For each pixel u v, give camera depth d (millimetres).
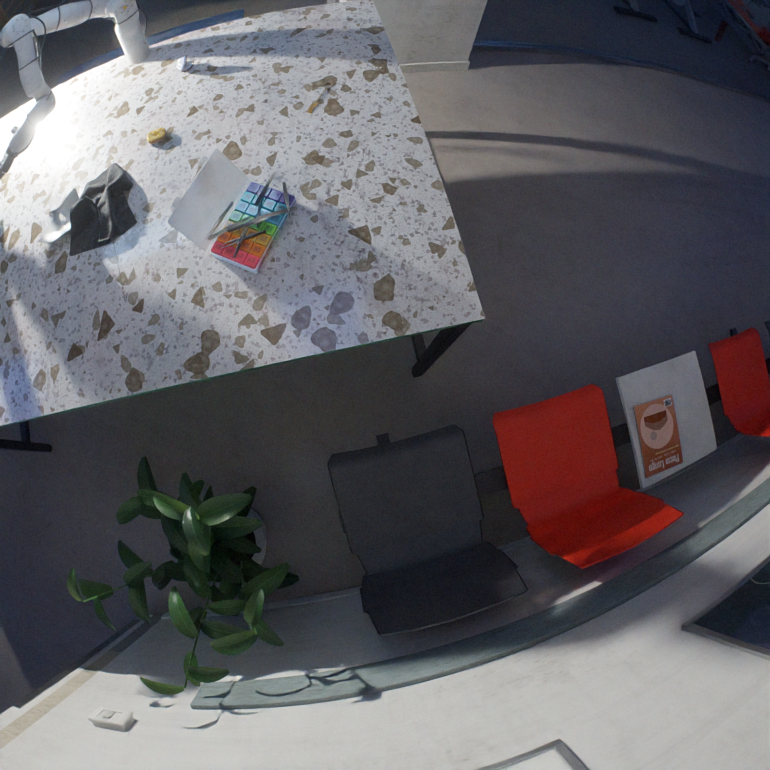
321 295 1044
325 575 1715
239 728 672
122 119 1097
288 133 1132
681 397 1570
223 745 591
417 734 617
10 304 937
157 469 1723
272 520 1742
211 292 1016
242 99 1146
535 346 2024
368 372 1917
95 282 986
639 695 520
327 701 800
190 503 1034
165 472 1725
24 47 626
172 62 1164
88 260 995
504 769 443
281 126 1135
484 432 1916
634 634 747
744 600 624
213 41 1198
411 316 1056
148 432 1751
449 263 1095
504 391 1964
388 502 1382
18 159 1032
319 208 1090
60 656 1388
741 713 317
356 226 1090
